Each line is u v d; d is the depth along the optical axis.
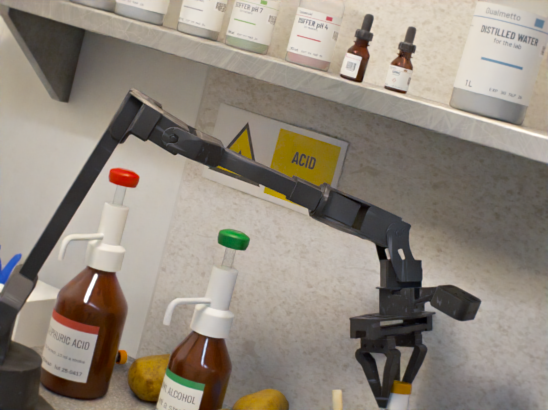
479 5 1.378
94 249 1.543
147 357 1.625
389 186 1.603
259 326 1.720
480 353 1.517
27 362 1.394
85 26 1.644
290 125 1.697
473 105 1.369
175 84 1.830
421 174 1.575
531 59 1.359
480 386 1.515
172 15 1.838
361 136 1.632
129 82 1.886
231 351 1.748
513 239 1.496
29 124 2.015
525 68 1.358
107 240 1.547
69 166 1.956
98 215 1.914
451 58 1.556
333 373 1.644
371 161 1.621
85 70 1.943
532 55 1.358
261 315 1.719
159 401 1.497
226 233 1.465
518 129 1.266
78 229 1.939
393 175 1.600
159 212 1.839
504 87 1.355
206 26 1.651
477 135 1.292
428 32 1.577
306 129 1.681
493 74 1.355
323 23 1.532
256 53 1.590
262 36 1.590
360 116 1.634
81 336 1.532
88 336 1.532
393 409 1.406
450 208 1.549
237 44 1.593
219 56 1.505
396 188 1.597
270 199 1.712
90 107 1.933
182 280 1.807
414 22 1.590
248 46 1.590
